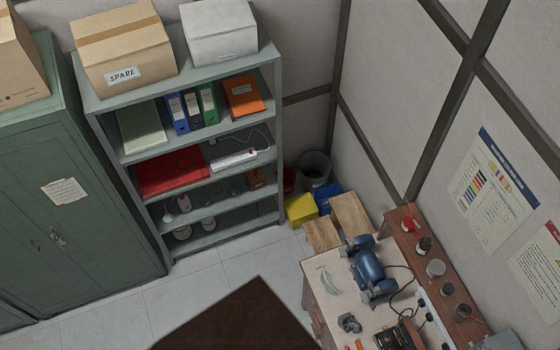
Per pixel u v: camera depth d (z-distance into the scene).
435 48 1.998
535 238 1.779
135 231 2.872
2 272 2.698
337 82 3.149
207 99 2.386
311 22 2.751
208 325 0.354
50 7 2.101
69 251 2.781
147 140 2.492
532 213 1.753
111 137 2.534
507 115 1.709
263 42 2.287
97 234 2.745
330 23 2.814
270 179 3.368
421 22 2.033
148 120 2.557
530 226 1.788
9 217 2.328
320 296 2.684
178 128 2.483
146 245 3.062
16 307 3.127
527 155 1.678
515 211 1.840
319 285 2.716
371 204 3.346
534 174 1.676
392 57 2.373
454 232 2.352
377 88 2.650
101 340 3.358
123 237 2.879
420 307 2.413
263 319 0.357
